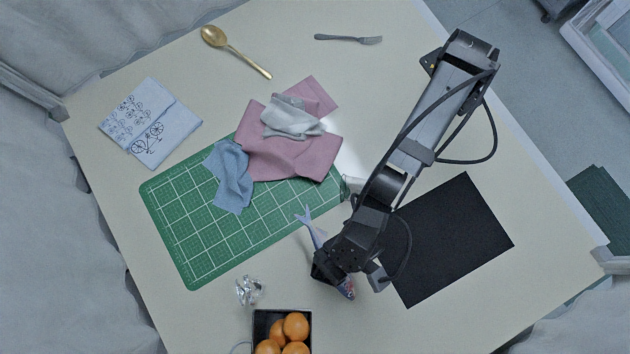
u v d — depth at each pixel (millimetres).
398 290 863
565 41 1969
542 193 906
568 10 2010
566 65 1938
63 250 715
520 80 1925
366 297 861
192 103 979
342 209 908
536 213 896
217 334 850
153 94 971
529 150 934
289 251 888
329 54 1002
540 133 1859
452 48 543
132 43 982
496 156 929
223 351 842
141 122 956
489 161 927
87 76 995
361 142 945
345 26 1020
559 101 1895
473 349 831
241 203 907
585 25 1904
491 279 864
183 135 947
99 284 788
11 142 761
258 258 886
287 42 1013
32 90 878
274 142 900
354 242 555
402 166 567
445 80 551
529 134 1859
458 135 944
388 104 967
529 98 1902
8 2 737
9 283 579
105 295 783
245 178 907
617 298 745
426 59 984
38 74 894
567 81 1918
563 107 1887
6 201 663
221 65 1002
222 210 912
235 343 845
